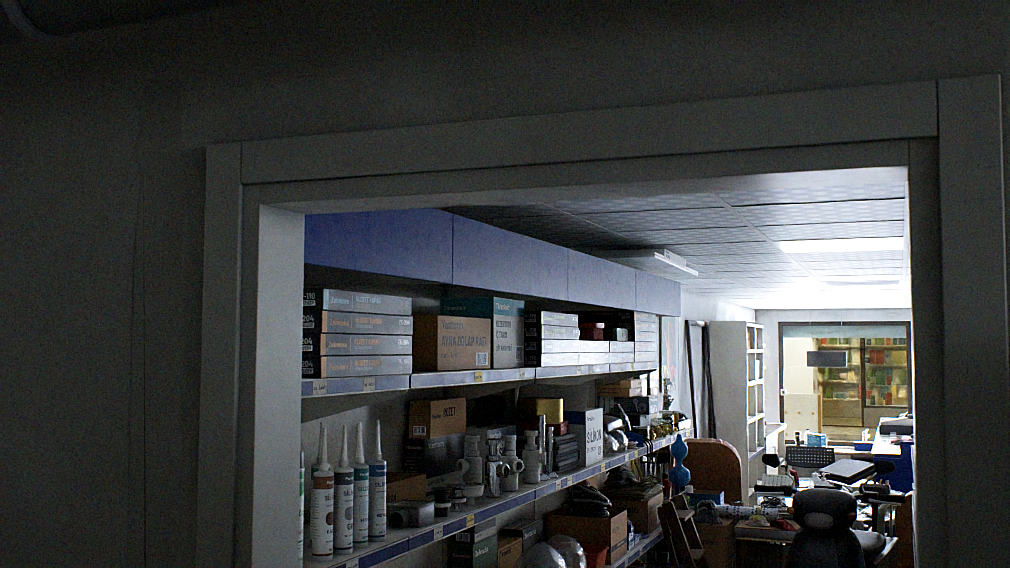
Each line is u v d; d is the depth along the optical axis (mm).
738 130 1270
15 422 1724
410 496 3110
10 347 1739
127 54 1681
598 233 4306
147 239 1637
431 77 1457
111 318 1657
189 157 1617
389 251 2335
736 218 3804
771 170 1259
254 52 1581
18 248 1747
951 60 1191
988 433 1140
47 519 1682
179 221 1614
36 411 1707
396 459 3373
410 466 3383
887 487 5680
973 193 1162
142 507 1605
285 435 1606
